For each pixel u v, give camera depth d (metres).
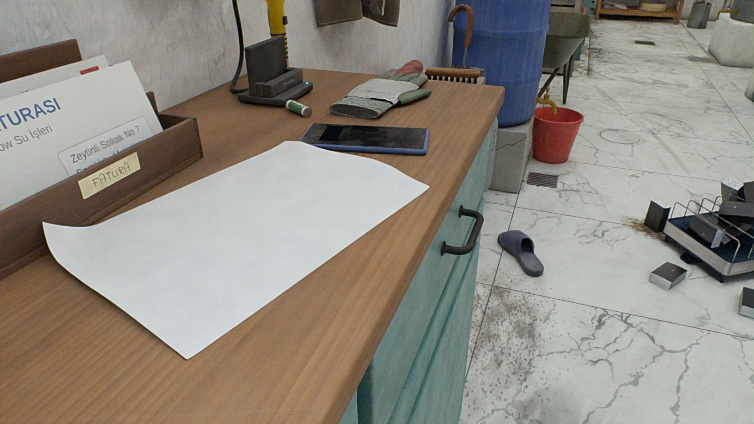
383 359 0.438
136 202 0.507
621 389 1.381
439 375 0.740
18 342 0.337
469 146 0.630
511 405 1.338
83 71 0.540
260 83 0.755
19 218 0.401
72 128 0.483
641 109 3.445
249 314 0.361
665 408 1.325
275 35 0.881
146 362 0.322
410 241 0.443
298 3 1.085
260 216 0.481
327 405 0.295
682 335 1.560
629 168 2.620
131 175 0.503
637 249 1.973
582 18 3.358
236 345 0.335
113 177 0.482
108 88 0.522
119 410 0.290
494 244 2.008
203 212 0.488
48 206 0.424
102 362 0.322
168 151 0.546
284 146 0.621
